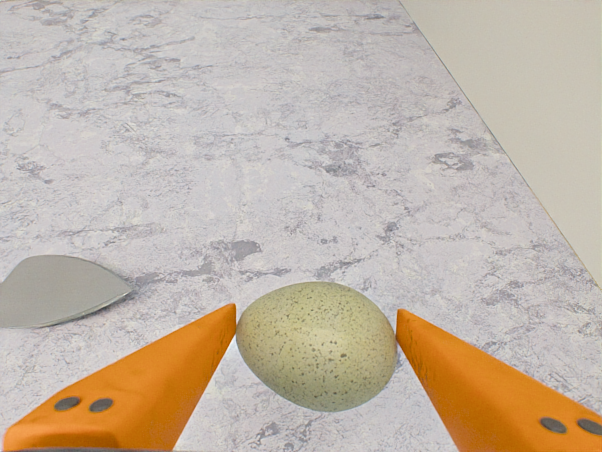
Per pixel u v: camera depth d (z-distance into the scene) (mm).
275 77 460
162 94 431
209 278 304
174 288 298
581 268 328
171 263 310
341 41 513
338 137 406
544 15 329
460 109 443
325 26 533
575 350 286
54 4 529
